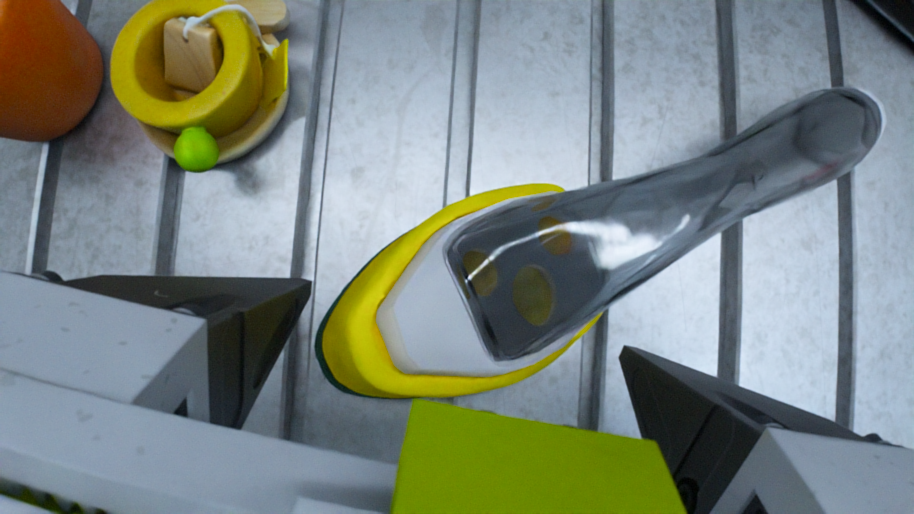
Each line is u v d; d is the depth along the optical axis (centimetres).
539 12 20.5
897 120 20.9
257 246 19.2
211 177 19.3
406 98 19.9
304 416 18.8
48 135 18.2
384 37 20.1
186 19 16.4
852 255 20.4
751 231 20.1
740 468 8.2
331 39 21.2
